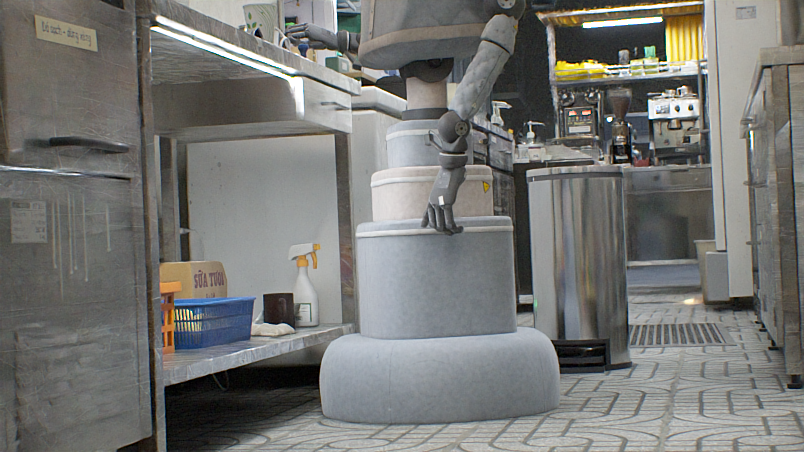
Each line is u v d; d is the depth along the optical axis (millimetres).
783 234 3340
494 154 5934
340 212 3699
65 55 1995
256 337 3241
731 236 6762
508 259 3140
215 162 3952
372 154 3844
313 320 3596
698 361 4170
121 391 2158
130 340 2204
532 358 3058
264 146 3918
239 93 3269
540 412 3067
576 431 2748
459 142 2937
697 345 4737
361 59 3281
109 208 2155
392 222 3076
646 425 2794
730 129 6768
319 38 3633
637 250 9462
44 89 1927
